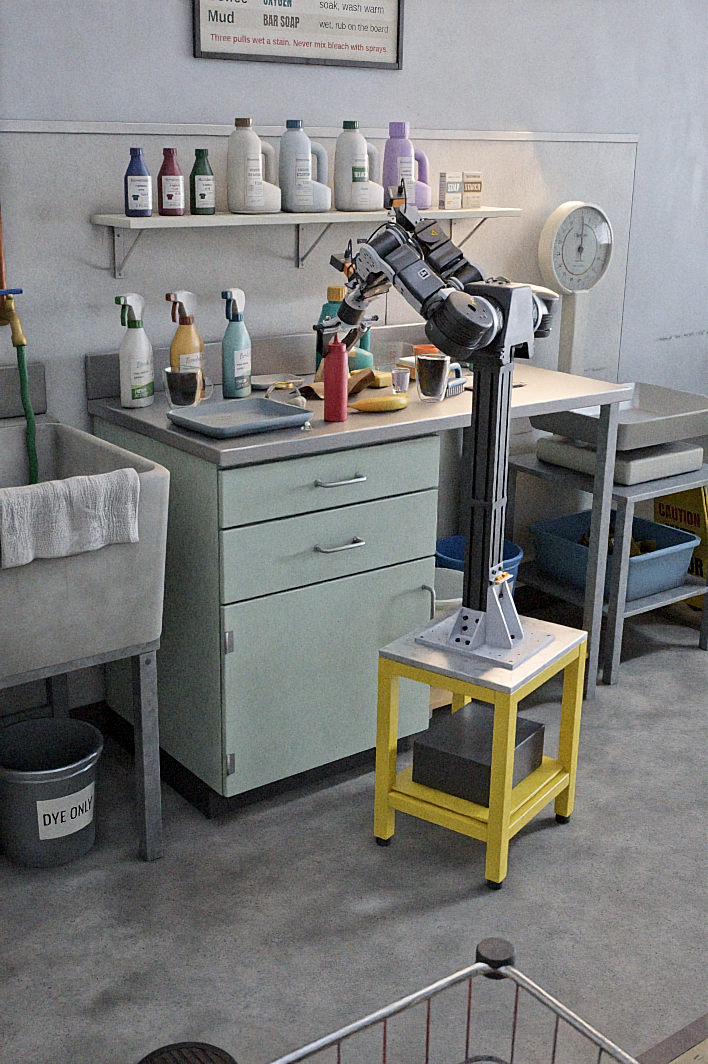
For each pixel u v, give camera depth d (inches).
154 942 95.68
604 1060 84.24
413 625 118.09
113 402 116.16
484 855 108.09
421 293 92.93
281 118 122.68
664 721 133.69
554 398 121.50
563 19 141.58
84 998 89.36
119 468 101.67
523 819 104.58
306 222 118.14
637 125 153.20
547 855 108.26
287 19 120.09
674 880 104.92
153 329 120.05
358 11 124.68
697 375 172.97
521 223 145.64
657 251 161.35
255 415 111.28
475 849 108.98
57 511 90.43
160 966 92.94
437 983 48.25
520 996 90.38
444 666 100.84
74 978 91.45
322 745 114.89
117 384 118.25
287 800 116.45
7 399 111.90
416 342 139.41
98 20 109.11
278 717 110.77
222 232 121.92
